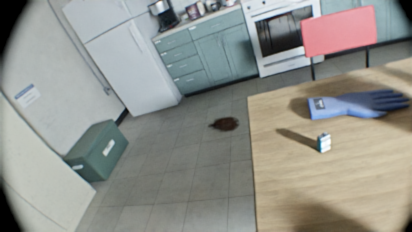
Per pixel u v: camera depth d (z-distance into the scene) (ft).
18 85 5.254
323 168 1.349
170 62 7.769
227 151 5.345
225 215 3.913
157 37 7.123
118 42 6.987
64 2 7.362
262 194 1.373
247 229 3.530
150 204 4.827
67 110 6.904
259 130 1.910
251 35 6.709
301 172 1.394
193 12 7.022
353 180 1.193
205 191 4.563
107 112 8.851
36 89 5.850
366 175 1.180
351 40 3.323
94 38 7.308
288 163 1.496
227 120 6.488
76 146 6.284
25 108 5.401
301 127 1.739
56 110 6.470
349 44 3.368
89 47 7.193
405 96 1.526
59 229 4.474
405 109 1.426
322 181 1.277
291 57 7.049
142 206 4.862
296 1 5.856
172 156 6.036
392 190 1.032
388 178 1.099
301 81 6.736
